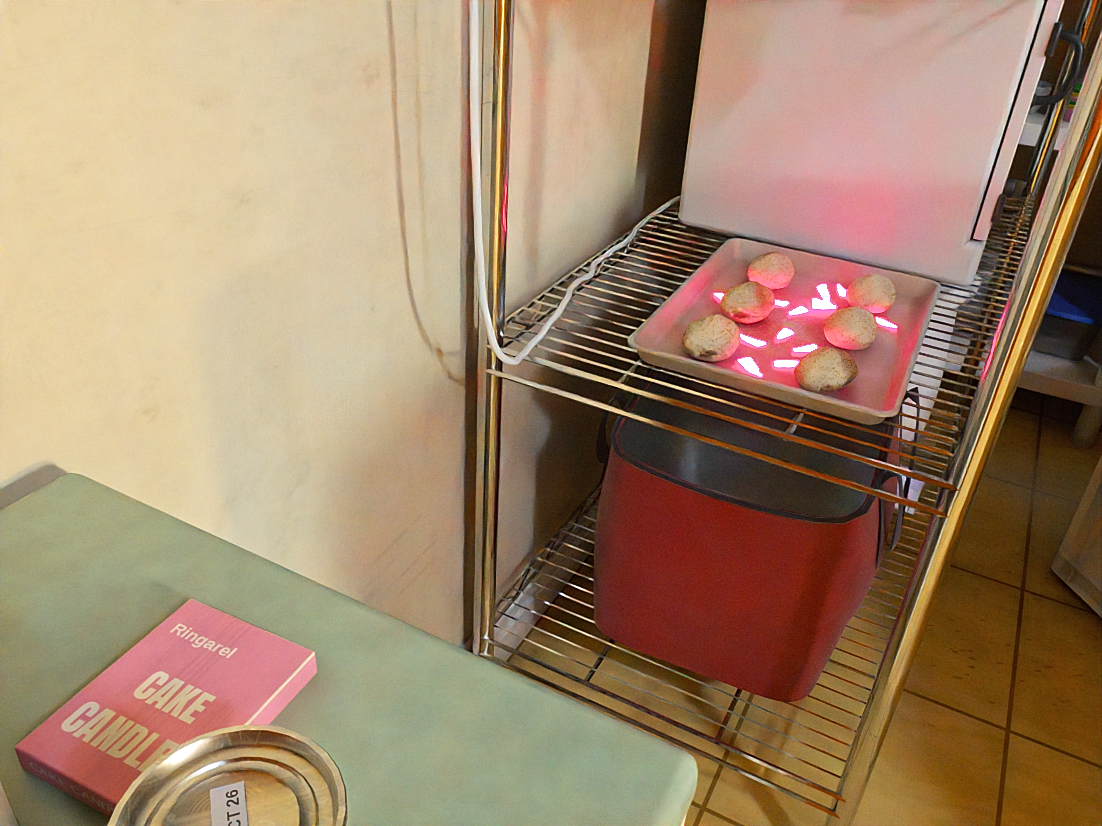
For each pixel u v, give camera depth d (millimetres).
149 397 544
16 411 467
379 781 324
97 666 362
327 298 668
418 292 776
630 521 948
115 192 482
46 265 458
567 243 1024
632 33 1016
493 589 1006
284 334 637
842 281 1013
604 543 997
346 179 648
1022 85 889
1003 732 1148
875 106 958
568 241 1024
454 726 347
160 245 518
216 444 607
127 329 515
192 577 409
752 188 1059
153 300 525
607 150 1048
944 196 965
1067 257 2109
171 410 562
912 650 771
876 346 878
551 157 926
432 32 688
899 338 896
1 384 455
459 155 771
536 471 1141
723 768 1078
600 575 1020
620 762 337
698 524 908
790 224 1057
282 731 236
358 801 317
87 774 307
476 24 587
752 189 1060
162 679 343
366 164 663
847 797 877
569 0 865
